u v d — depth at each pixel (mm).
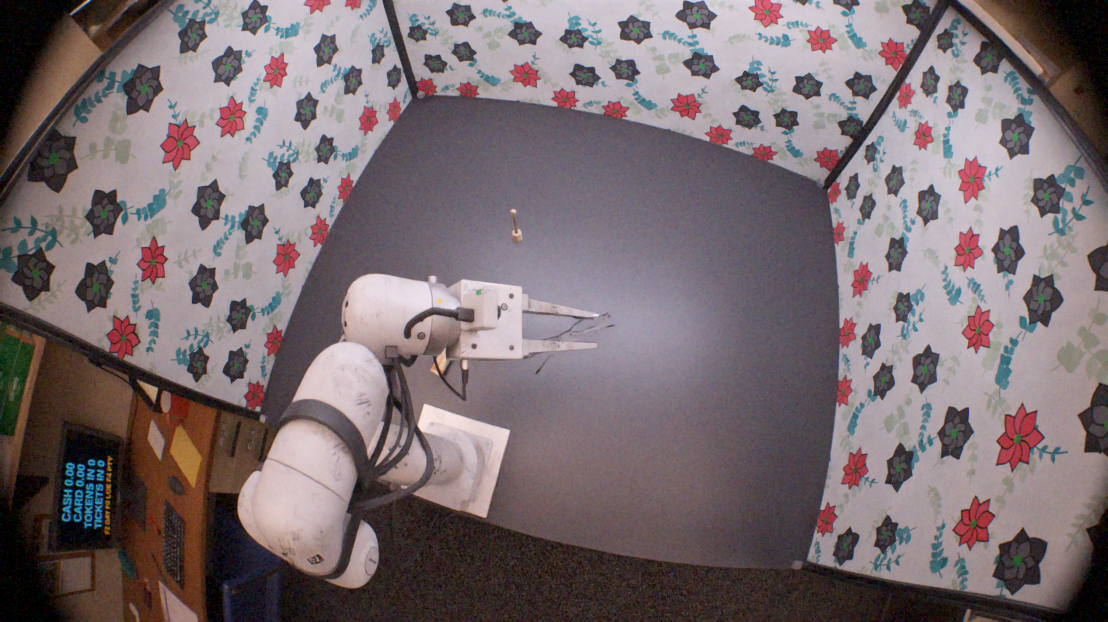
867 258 737
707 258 887
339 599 1254
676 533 688
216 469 828
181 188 402
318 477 240
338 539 245
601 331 828
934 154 454
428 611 1274
